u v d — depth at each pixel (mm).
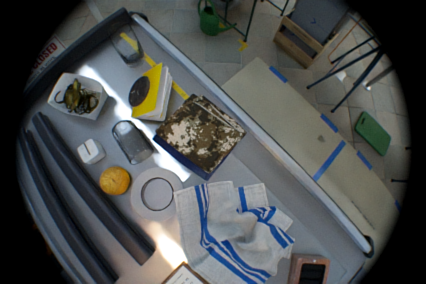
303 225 430
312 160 1345
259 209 423
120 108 480
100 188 432
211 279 396
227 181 439
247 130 478
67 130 462
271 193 444
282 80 1479
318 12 1101
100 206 383
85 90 474
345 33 1653
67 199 423
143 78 448
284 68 1510
